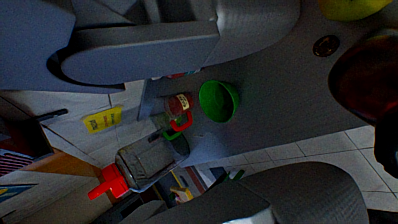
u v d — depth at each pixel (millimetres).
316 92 233
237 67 320
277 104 288
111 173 528
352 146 942
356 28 177
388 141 55
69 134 588
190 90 486
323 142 1057
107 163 1682
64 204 2016
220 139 477
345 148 974
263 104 311
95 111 546
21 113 360
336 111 225
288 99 269
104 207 2181
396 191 876
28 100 339
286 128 295
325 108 234
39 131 388
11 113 344
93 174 1803
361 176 974
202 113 490
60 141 597
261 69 283
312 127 259
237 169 1966
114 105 588
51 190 1277
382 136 56
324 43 191
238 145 424
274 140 328
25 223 1808
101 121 643
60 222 1935
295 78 247
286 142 308
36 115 395
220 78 368
